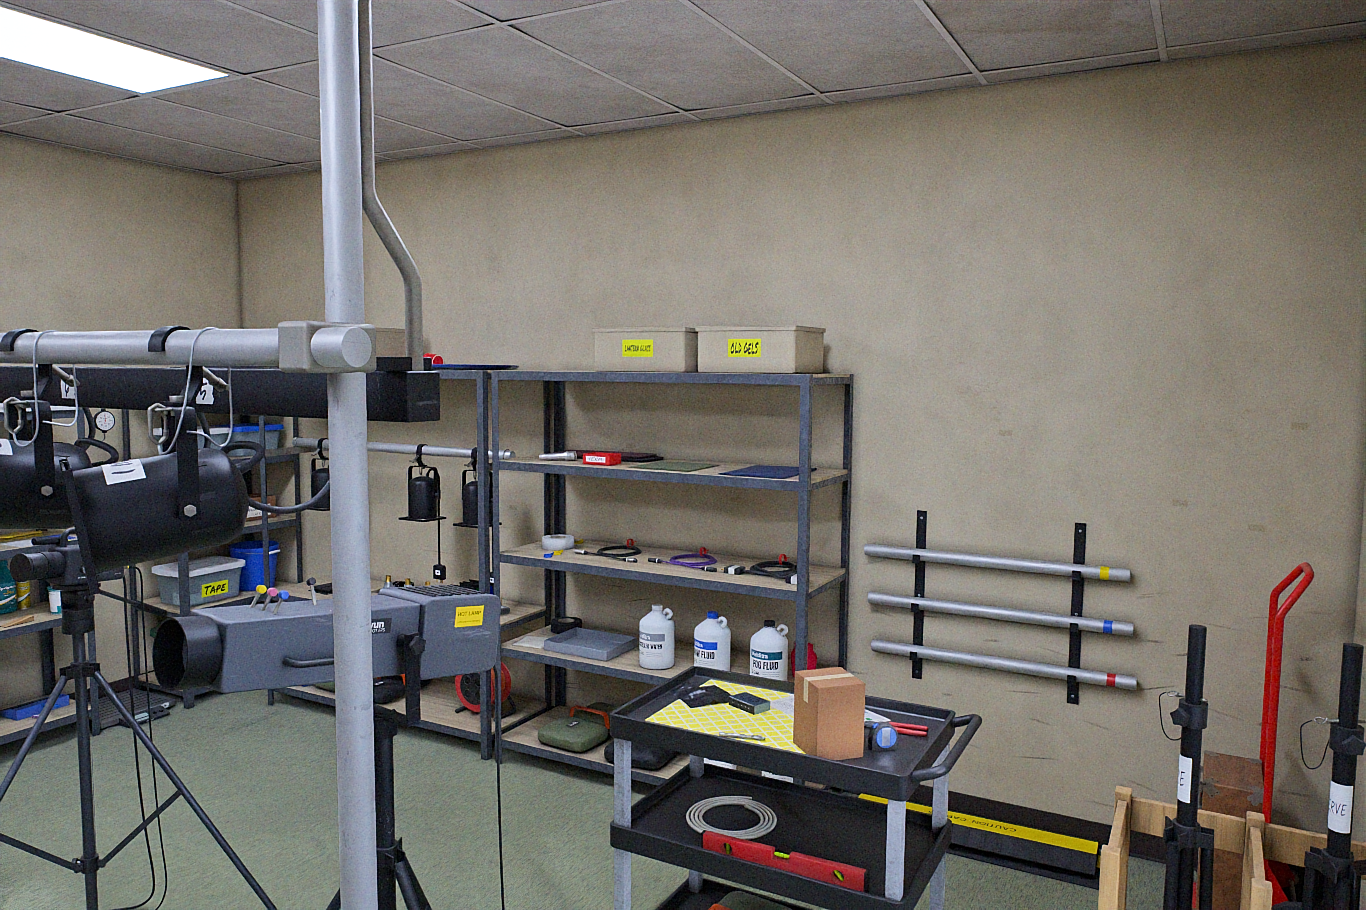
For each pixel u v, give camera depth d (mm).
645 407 4548
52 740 4714
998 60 3427
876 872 2479
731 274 4284
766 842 2631
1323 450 3286
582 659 4247
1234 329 3383
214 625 2015
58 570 2829
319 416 1415
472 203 4943
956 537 3901
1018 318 3723
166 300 5431
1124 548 3607
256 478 5899
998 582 3836
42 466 1480
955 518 3897
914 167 3866
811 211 4085
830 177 4034
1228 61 3330
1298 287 3284
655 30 3124
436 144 4794
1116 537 3617
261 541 5808
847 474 4050
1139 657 3611
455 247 5018
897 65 3475
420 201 5107
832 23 3049
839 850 2590
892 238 3931
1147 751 3623
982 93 3722
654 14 2989
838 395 4091
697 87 3759
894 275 3938
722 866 2500
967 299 3808
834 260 4054
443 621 2421
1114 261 3548
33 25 3134
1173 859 2134
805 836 2666
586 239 4632
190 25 3119
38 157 4808
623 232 4531
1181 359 3469
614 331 4065
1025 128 3658
